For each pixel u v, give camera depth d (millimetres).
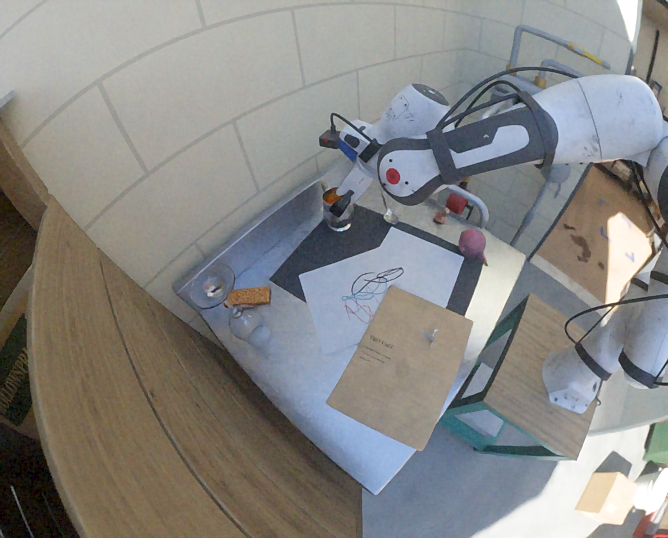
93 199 310
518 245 1591
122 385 172
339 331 542
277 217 645
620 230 1682
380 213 724
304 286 609
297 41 428
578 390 422
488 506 812
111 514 56
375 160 448
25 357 170
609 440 786
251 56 385
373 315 553
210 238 578
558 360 495
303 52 457
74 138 229
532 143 206
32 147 169
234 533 121
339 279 611
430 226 688
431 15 633
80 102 205
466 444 1034
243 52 368
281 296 604
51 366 96
